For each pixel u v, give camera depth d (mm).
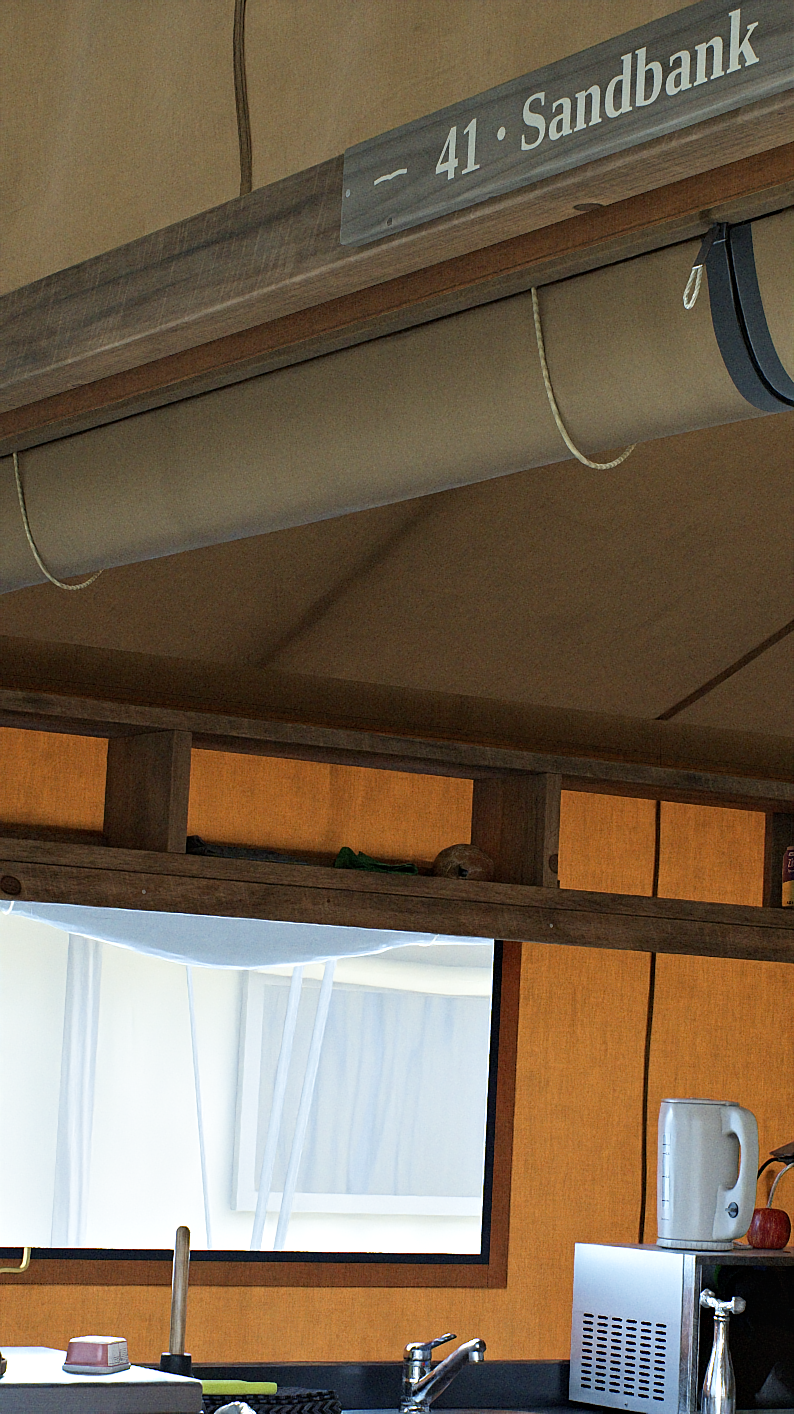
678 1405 5059
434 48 2471
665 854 5628
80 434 2965
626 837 5593
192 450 2784
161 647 5078
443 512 4838
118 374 2863
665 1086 5606
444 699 5400
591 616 5208
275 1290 5136
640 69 2060
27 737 4957
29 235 3058
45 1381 4230
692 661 5428
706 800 5488
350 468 2584
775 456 4819
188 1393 4332
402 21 2491
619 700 5541
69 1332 4929
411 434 2500
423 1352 5047
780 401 2189
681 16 2029
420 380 2480
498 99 2199
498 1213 5386
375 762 5114
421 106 2474
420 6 2482
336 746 4920
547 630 5231
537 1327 5413
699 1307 5061
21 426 3023
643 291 2247
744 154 2063
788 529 5036
